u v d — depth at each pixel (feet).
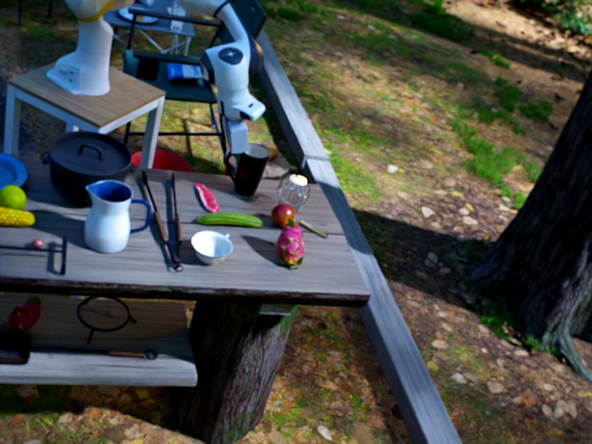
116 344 7.345
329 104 16.214
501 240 11.539
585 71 23.790
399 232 12.597
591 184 10.216
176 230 6.578
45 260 5.873
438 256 12.291
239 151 6.915
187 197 7.148
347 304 6.671
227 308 6.986
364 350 9.894
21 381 6.741
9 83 8.053
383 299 10.446
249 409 7.889
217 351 7.290
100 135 6.829
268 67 16.190
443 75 19.757
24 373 6.731
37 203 6.450
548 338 10.883
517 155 16.349
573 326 11.287
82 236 6.245
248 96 6.742
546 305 10.832
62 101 7.960
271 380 7.979
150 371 7.174
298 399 8.848
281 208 7.026
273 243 6.889
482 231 13.371
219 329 7.164
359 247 11.371
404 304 10.961
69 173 6.236
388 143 15.372
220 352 7.273
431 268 11.942
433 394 9.108
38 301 7.104
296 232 6.620
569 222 10.554
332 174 13.041
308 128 14.216
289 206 7.079
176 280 6.103
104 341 7.334
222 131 11.979
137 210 6.759
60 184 6.373
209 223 6.811
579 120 10.387
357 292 6.614
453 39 22.538
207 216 6.810
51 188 6.685
